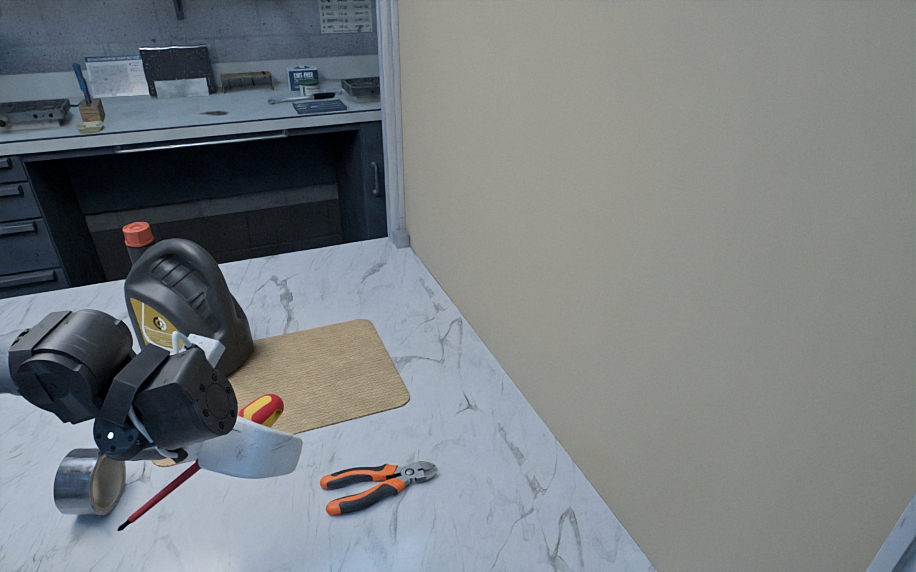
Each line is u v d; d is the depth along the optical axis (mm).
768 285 545
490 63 970
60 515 863
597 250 791
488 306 1182
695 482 696
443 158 1253
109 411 466
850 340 480
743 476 622
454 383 1134
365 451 982
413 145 1422
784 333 539
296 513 875
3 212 2041
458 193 1213
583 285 840
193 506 882
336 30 2743
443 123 1214
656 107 635
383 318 1317
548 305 949
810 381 523
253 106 2382
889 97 417
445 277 1392
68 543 825
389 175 1529
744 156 542
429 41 1198
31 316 1298
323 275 1474
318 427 1024
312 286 1428
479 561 815
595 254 797
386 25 1343
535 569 806
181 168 2740
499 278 1106
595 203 774
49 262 2178
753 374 582
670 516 755
